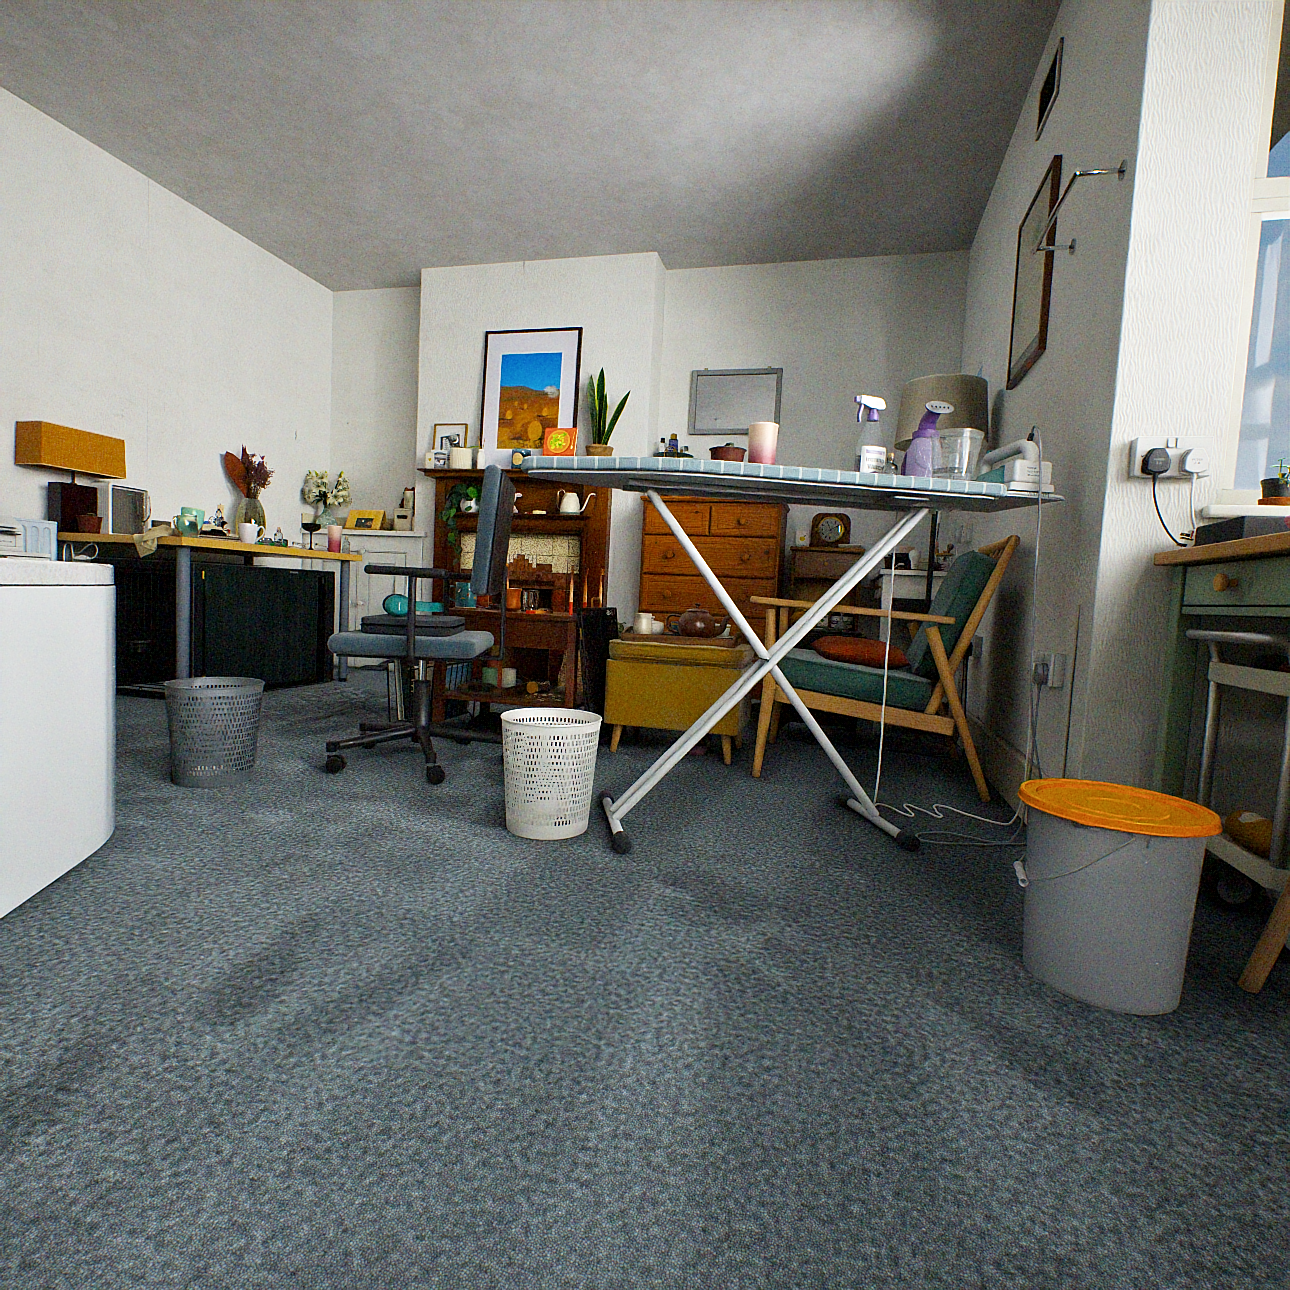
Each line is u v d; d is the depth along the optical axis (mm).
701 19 2494
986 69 2657
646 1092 862
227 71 2872
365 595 4792
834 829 1907
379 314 4941
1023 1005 1096
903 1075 918
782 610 2965
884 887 1530
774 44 2589
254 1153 741
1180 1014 1093
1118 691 1662
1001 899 1497
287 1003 1005
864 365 4164
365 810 1866
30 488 3247
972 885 1566
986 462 1978
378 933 1218
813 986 1120
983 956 1246
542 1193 710
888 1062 942
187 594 3146
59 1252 624
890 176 3347
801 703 1884
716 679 2548
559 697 2862
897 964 1202
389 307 4919
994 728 2595
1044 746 1977
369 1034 946
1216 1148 818
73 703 1385
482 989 1065
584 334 4333
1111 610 1656
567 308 4351
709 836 1800
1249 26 1532
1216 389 1582
